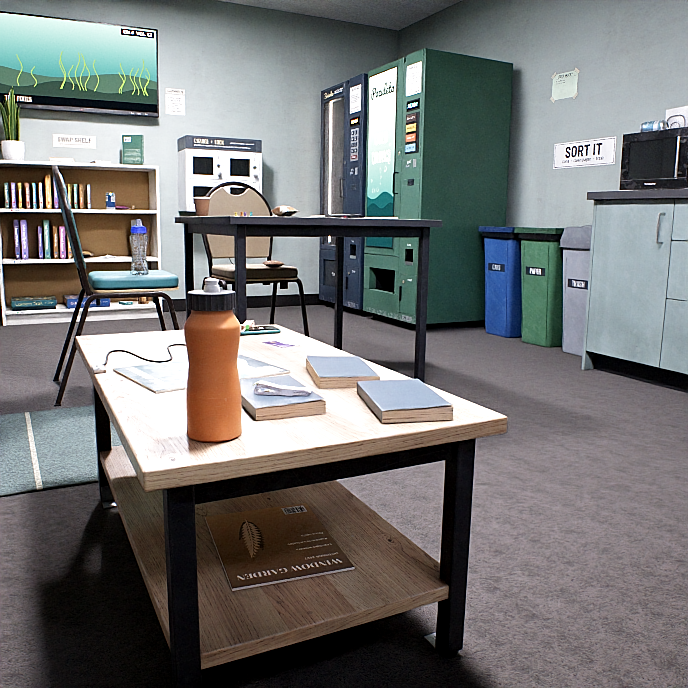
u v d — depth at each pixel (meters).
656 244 2.883
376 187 4.694
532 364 3.435
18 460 1.918
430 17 5.291
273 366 1.294
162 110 4.945
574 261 3.638
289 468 0.839
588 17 3.845
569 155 4.065
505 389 2.898
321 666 1.053
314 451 0.851
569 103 4.036
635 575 1.341
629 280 3.029
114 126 4.808
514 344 4.013
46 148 4.622
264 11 5.172
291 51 5.327
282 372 1.250
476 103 4.276
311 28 5.372
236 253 2.341
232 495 0.855
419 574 1.082
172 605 0.832
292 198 5.541
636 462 2.004
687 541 1.488
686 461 2.014
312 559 1.117
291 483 0.892
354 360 1.289
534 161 4.351
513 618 1.191
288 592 1.022
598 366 3.318
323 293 5.632
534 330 3.995
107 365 1.299
